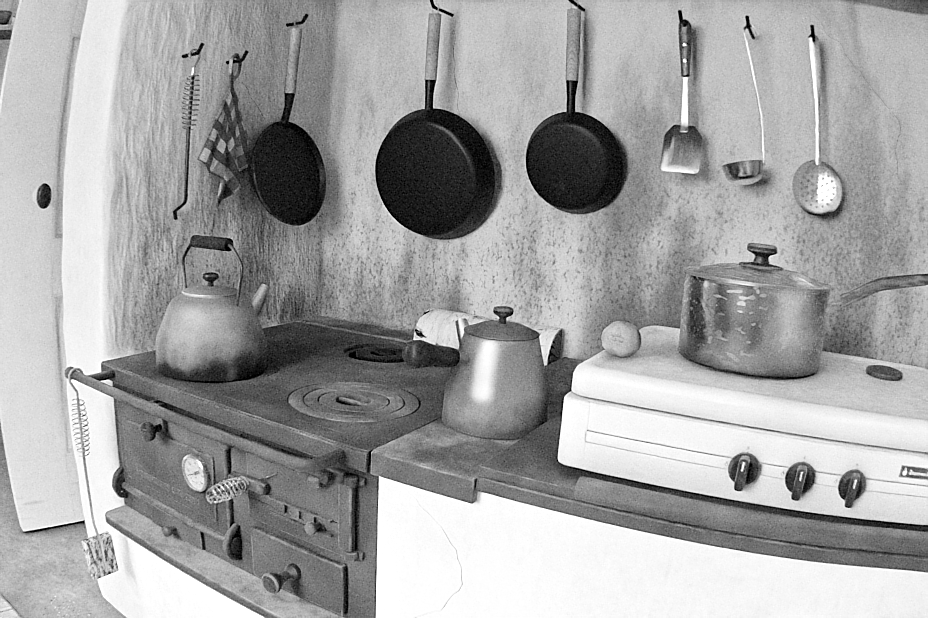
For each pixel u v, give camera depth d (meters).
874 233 1.072
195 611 1.155
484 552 0.820
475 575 0.830
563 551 0.767
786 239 1.172
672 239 1.286
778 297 0.735
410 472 0.840
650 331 1.007
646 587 0.721
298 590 0.991
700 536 0.665
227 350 1.108
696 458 0.697
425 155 1.429
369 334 1.549
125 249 1.202
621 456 0.741
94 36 1.134
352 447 0.886
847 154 1.081
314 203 1.577
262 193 1.437
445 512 0.840
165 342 1.109
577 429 0.764
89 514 1.314
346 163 1.646
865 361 0.867
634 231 1.323
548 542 0.775
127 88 1.141
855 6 1.009
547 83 1.374
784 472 0.647
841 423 0.622
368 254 1.645
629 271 1.336
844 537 0.571
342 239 1.678
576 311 1.402
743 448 0.670
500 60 1.418
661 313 1.313
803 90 1.110
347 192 1.655
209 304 1.115
